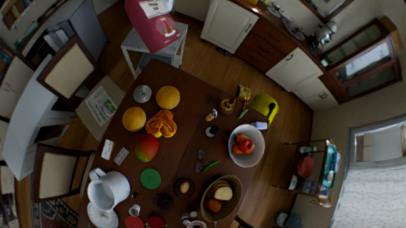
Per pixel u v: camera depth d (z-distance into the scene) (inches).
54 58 15.21
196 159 26.26
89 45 38.51
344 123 49.63
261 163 62.58
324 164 39.56
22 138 13.06
